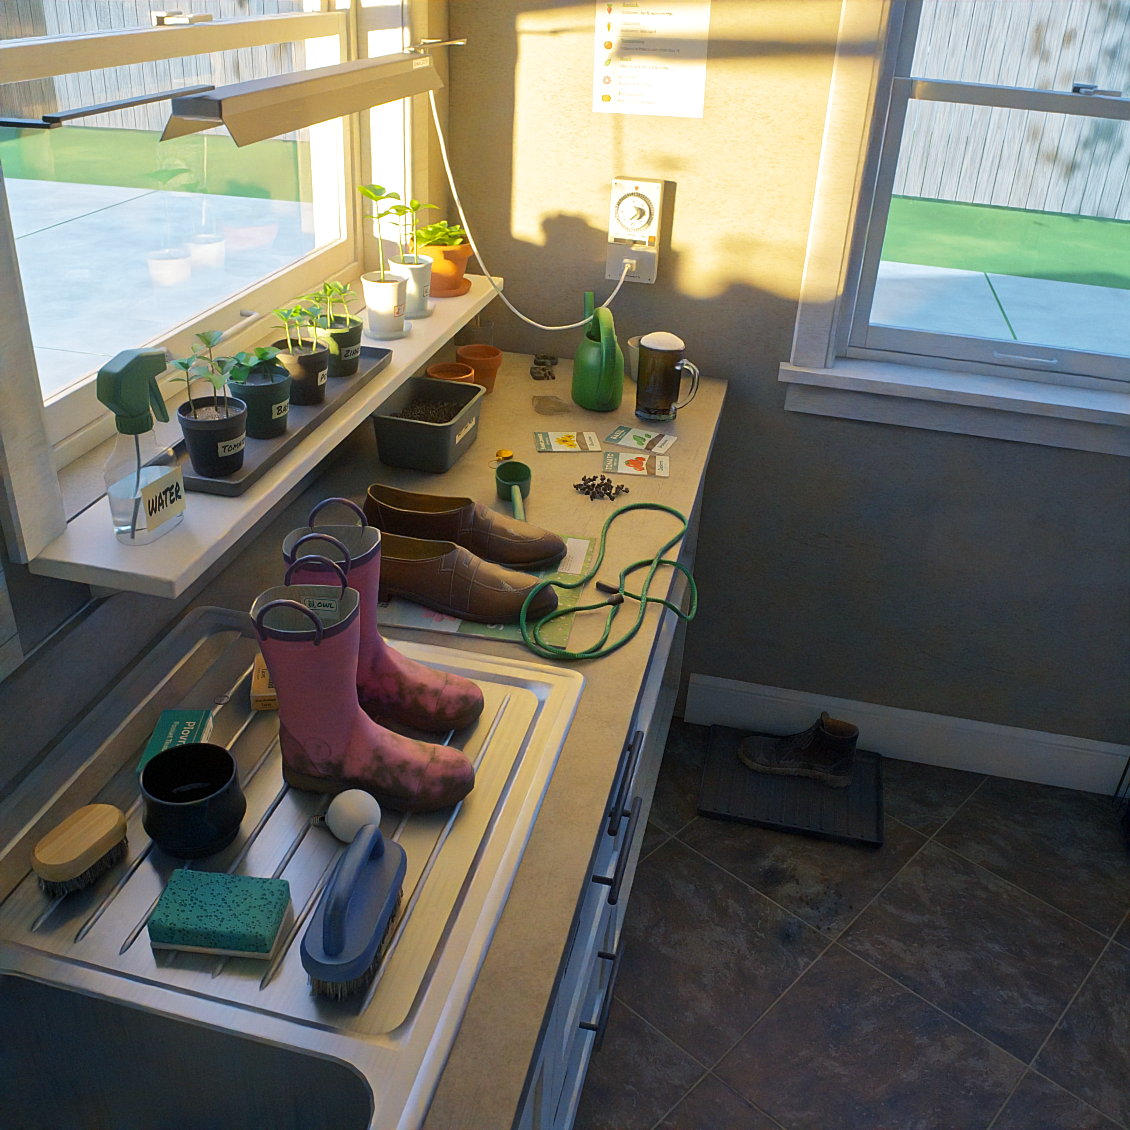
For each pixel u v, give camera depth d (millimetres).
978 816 2475
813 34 1963
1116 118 1989
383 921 936
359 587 1146
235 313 1654
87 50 1216
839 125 2011
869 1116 1804
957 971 2082
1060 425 2180
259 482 1281
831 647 2560
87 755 1153
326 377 1496
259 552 1558
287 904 983
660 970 2059
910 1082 1864
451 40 1831
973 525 2338
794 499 2406
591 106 2113
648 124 2105
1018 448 2236
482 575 1423
